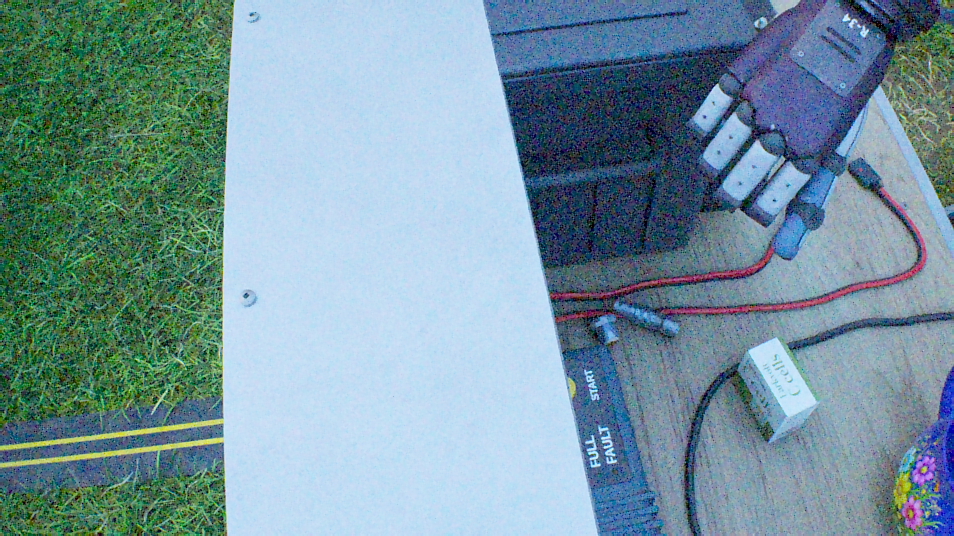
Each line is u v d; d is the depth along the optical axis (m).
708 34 0.457
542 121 0.496
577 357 0.560
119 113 1.780
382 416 0.252
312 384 0.255
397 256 0.282
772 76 0.375
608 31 0.461
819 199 0.392
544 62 0.452
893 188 0.677
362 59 0.329
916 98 1.671
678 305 0.634
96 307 1.516
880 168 0.688
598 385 0.548
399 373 0.260
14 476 1.343
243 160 0.297
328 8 0.344
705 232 0.665
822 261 0.645
